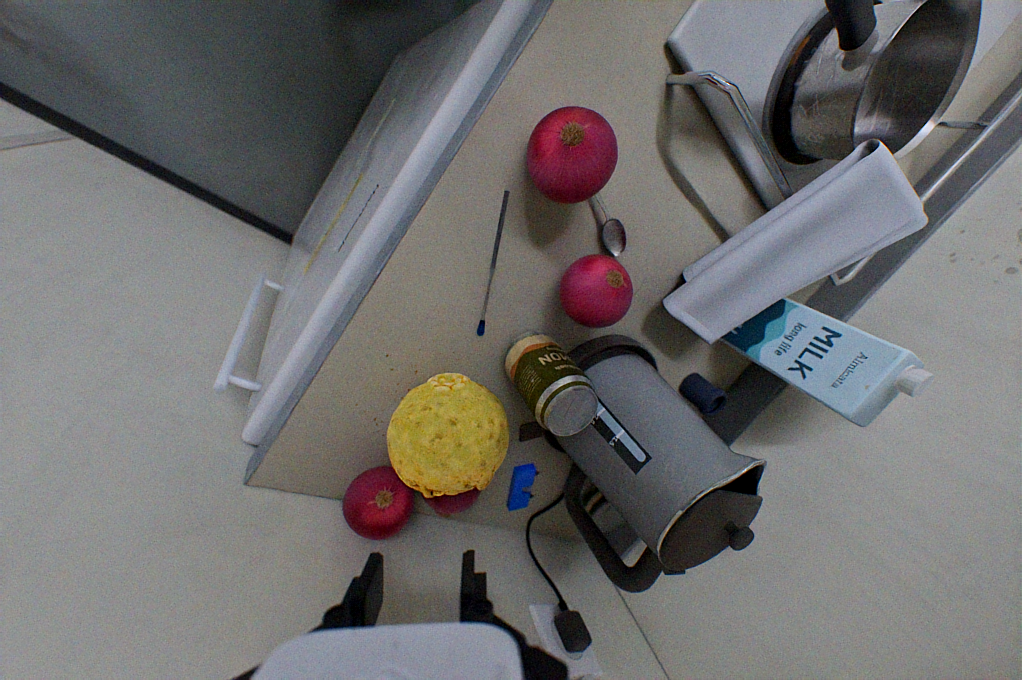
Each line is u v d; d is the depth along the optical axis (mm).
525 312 444
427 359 425
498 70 337
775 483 582
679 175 433
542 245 412
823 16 386
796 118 409
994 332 488
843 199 372
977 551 433
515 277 418
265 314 709
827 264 422
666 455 377
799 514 549
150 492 359
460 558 521
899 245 578
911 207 387
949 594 435
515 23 348
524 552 613
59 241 549
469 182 354
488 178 359
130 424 398
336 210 614
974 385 482
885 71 433
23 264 482
